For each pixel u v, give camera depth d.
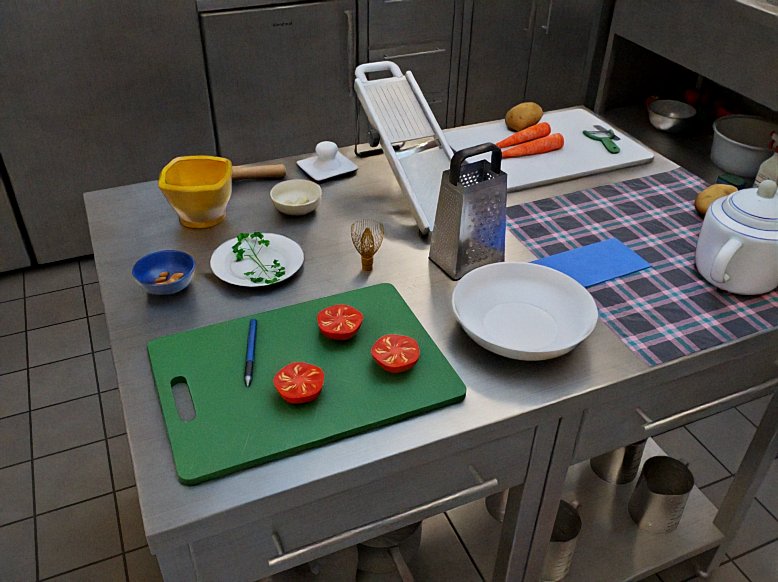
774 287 1.189
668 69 3.625
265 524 0.953
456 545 1.623
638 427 1.203
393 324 1.116
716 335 1.124
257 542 0.969
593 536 1.646
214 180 1.391
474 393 1.018
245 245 1.289
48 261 2.722
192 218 1.332
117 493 1.950
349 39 2.797
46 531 1.855
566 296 1.160
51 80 2.371
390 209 1.416
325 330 1.059
